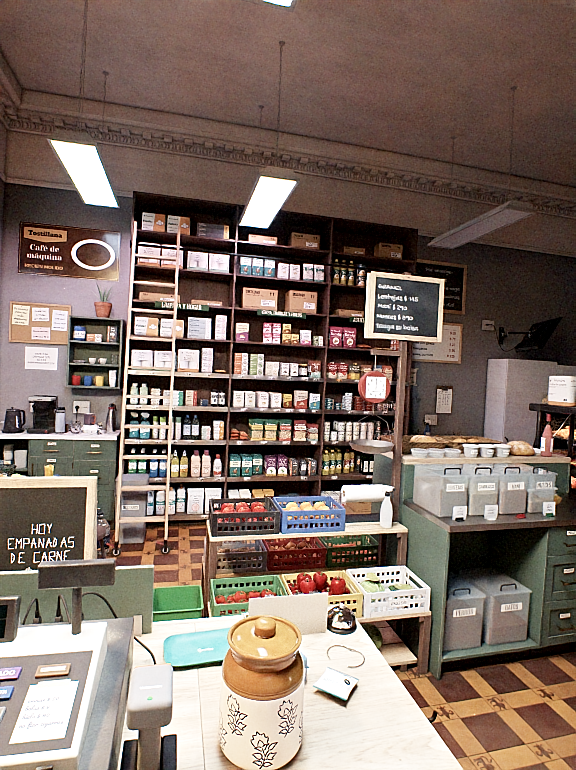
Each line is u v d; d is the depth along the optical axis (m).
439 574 2.361
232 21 3.235
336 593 2.327
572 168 5.203
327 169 5.034
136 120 4.398
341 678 0.910
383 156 5.043
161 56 3.643
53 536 2.488
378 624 2.745
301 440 4.749
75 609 0.792
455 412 5.577
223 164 4.784
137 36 3.421
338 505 2.663
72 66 3.801
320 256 4.907
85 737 0.643
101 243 4.512
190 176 4.706
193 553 3.822
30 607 0.948
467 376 5.600
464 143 4.797
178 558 3.707
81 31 3.382
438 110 4.221
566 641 2.532
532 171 5.345
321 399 4.827
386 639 2.589
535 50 3.357
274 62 3.665
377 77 3.791
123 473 4.299
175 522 4.503
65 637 0.783
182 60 3.684
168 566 3.546
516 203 3.690
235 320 4.862
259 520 2.520
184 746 0.758
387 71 3.707
